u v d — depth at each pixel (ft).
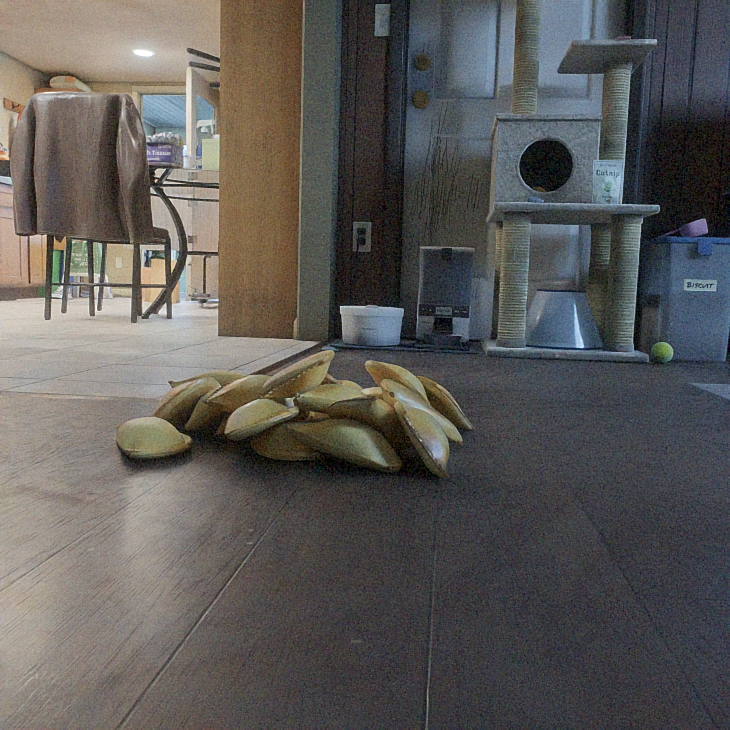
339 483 2.696
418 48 9.295
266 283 9.245
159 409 3.403
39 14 17.986
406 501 2.498
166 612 1.617
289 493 2.550
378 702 1.295
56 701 1.268
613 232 7.608
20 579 1.768
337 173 9.269
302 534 2.141
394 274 9.362
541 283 9.451
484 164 9.383
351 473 2.842
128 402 4.282
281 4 8.860
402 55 9.065
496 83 9.266
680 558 2.041
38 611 1.603
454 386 5.383
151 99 27.933
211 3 16.923
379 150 9.231
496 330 8.884
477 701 1.308
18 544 1.995
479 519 2.329
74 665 1.387
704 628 1.619
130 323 11.391
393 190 9.242
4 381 4.960
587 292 9.398
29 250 20.468
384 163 9.242
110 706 1.258
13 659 1.402
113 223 11.057
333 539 2.108
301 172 8.887
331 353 3.207
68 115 10.888
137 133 10.840
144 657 1.424
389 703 1.293
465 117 9.326
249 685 1.337
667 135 8.854
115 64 22.054
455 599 1.730
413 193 9.495
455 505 2.469
